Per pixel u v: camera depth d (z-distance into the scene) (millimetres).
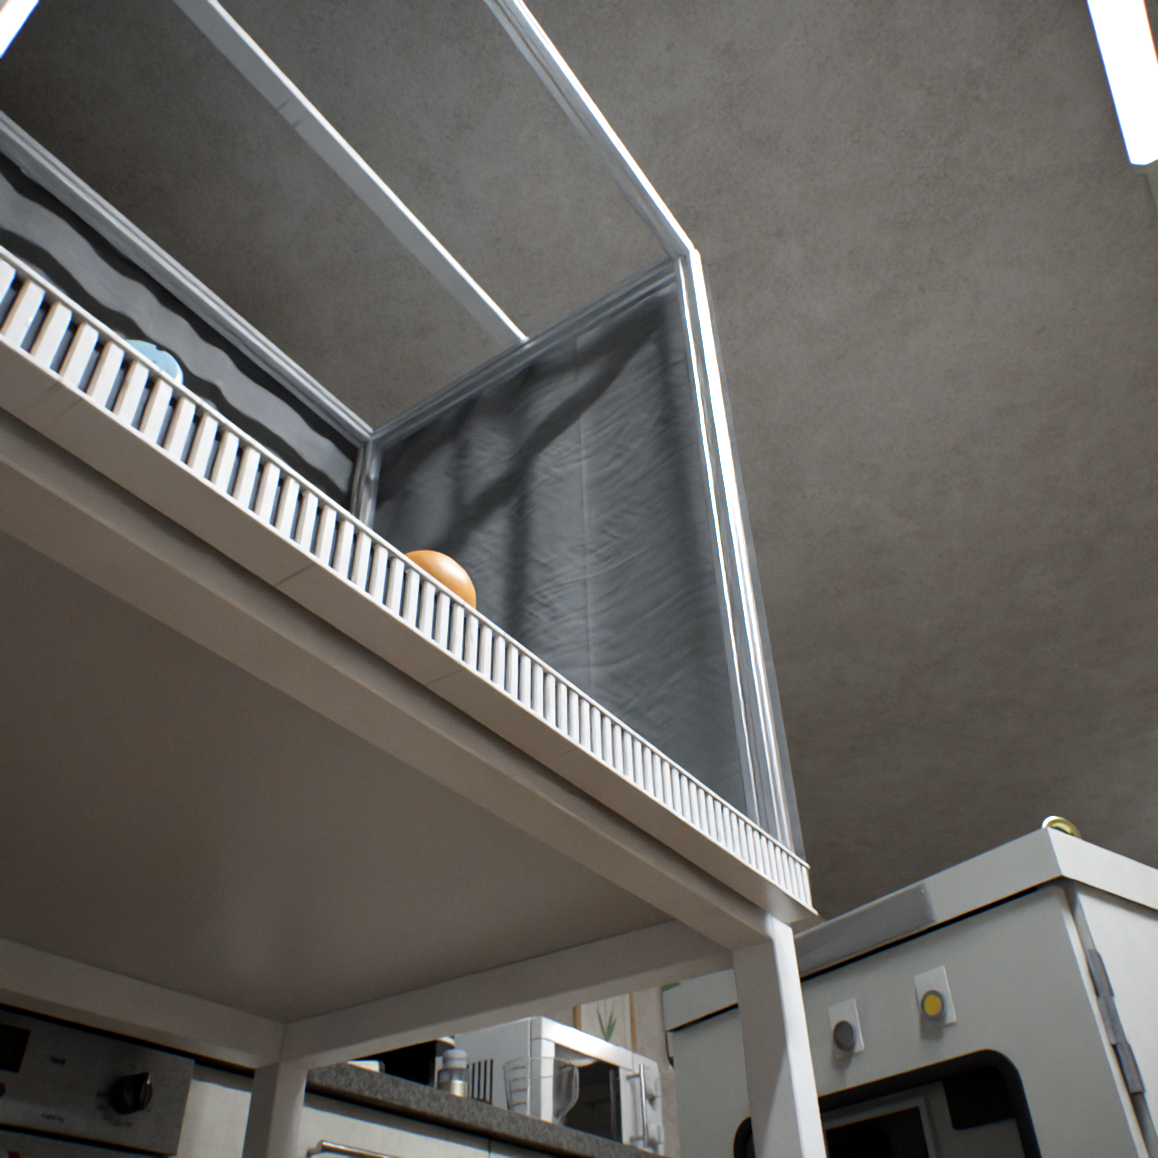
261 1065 1146
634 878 767
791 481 2622
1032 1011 997
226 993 1079
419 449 1747
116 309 1454
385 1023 1079
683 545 1266
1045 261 2132
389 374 2326
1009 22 1762
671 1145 3150
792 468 2586
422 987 1075
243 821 772
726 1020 1322
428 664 565
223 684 628
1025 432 2507
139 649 598
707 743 1094
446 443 1718
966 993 1060
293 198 1987
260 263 2097
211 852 812
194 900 886
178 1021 1056
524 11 1257
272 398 1669
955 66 1818
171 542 481
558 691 649
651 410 1443
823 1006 1204
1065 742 3690
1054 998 983
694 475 1324
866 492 2659
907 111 1879
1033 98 1865
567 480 1472
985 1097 1027
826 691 3394
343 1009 1123
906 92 1852
